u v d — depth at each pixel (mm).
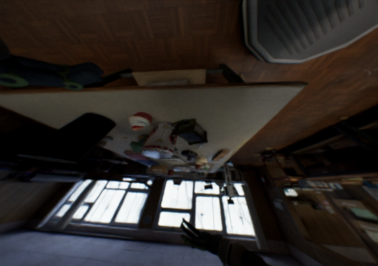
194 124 296
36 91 262
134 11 514
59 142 229
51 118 361
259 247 2529
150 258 2131
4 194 2826
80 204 3464
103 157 2052
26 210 3191
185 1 479
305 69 720
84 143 263
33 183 3319
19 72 71
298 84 205
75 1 494
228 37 586
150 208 3337
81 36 612
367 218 1355
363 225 1340
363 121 1199
